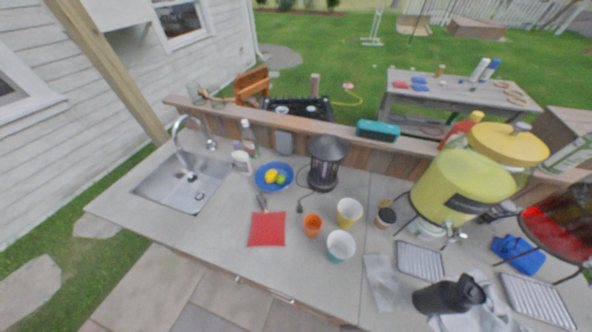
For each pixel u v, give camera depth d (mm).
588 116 1841
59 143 1751
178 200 1064
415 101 1954
